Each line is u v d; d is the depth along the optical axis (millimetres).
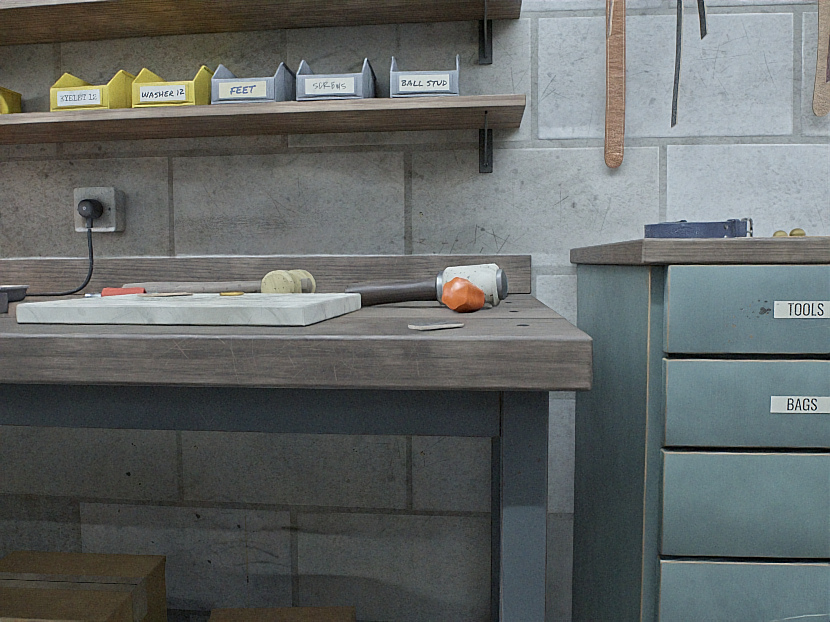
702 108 1139
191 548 1295
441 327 567
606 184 1165
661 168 1155
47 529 1325
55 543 1325
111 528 1310
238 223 1236
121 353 557
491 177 1184
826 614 652
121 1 1054
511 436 569
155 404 608
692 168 1149
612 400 849
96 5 1068
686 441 654
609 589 859
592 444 1001
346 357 537
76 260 1252
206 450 1277
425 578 1252
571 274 1184
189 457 1281
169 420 608
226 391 600
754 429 646
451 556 1243
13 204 1279
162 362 554
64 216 1270
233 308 612
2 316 749
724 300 640
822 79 1088
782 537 651
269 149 1222
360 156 1205
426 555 1248
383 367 535
